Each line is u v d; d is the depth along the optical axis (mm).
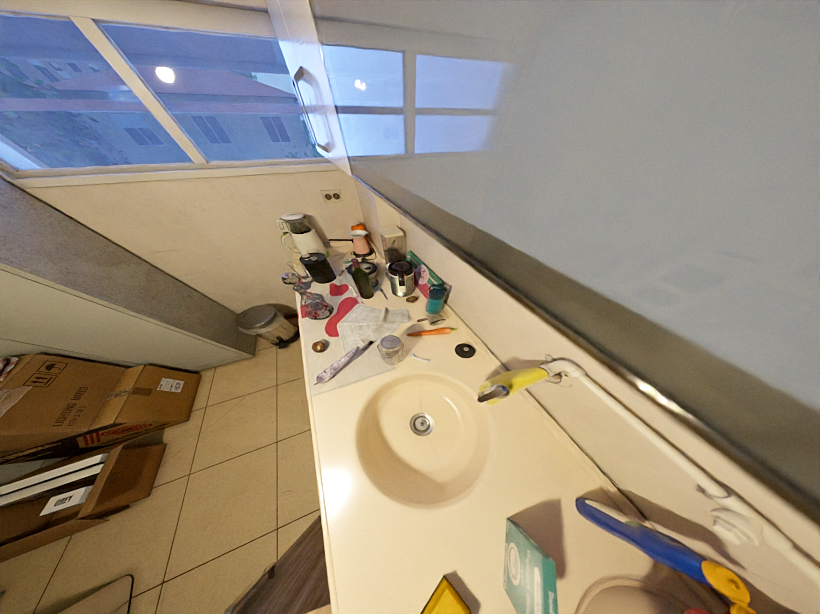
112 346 1037
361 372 704
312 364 727
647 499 409
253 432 1228
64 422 876
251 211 1061
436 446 659
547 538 426
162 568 855
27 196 740
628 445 398
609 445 438
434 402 762
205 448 1168
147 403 1111
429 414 733
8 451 835
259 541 911
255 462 1121
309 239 1138
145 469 1046
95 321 887
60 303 774
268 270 1407
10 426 756
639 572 394
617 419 396
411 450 651
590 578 389
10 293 691
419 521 443
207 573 846
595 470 486
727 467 277
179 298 1178
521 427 580
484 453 562
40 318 796
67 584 825
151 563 865
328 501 466
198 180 887
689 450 308
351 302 975
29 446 862
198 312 1267
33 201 750
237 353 1491
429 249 861
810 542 237
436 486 551
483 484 489
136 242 1003
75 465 907
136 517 964
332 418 596
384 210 970
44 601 796
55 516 963
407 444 663
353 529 434
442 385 771
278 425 1257
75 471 910
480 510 456
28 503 920
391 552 411
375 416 702
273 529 937
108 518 962
